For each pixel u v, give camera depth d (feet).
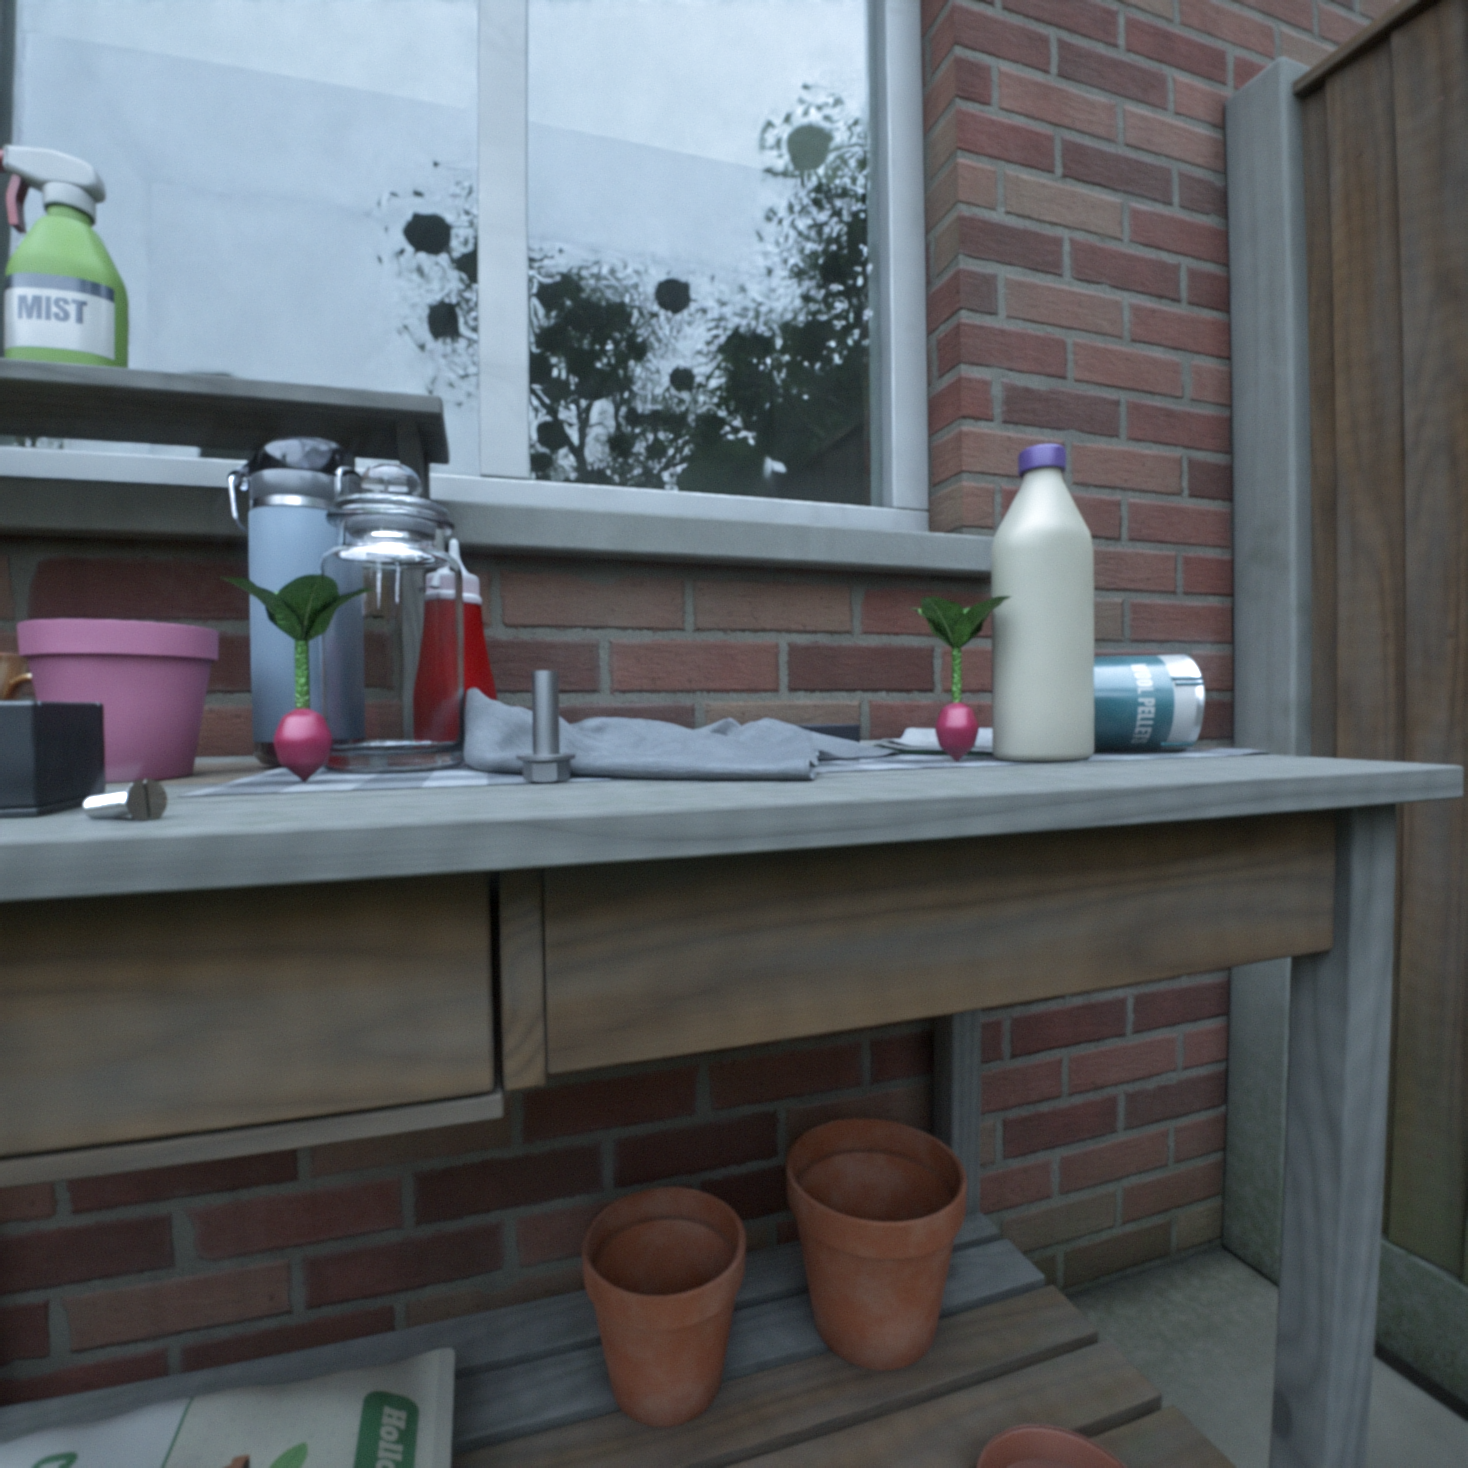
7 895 0.838
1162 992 3.775
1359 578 3.373
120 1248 2.443
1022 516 1.828
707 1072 3.055
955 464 3.408
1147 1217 3.783
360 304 7.041
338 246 6.971
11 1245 2.348
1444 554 3.055
